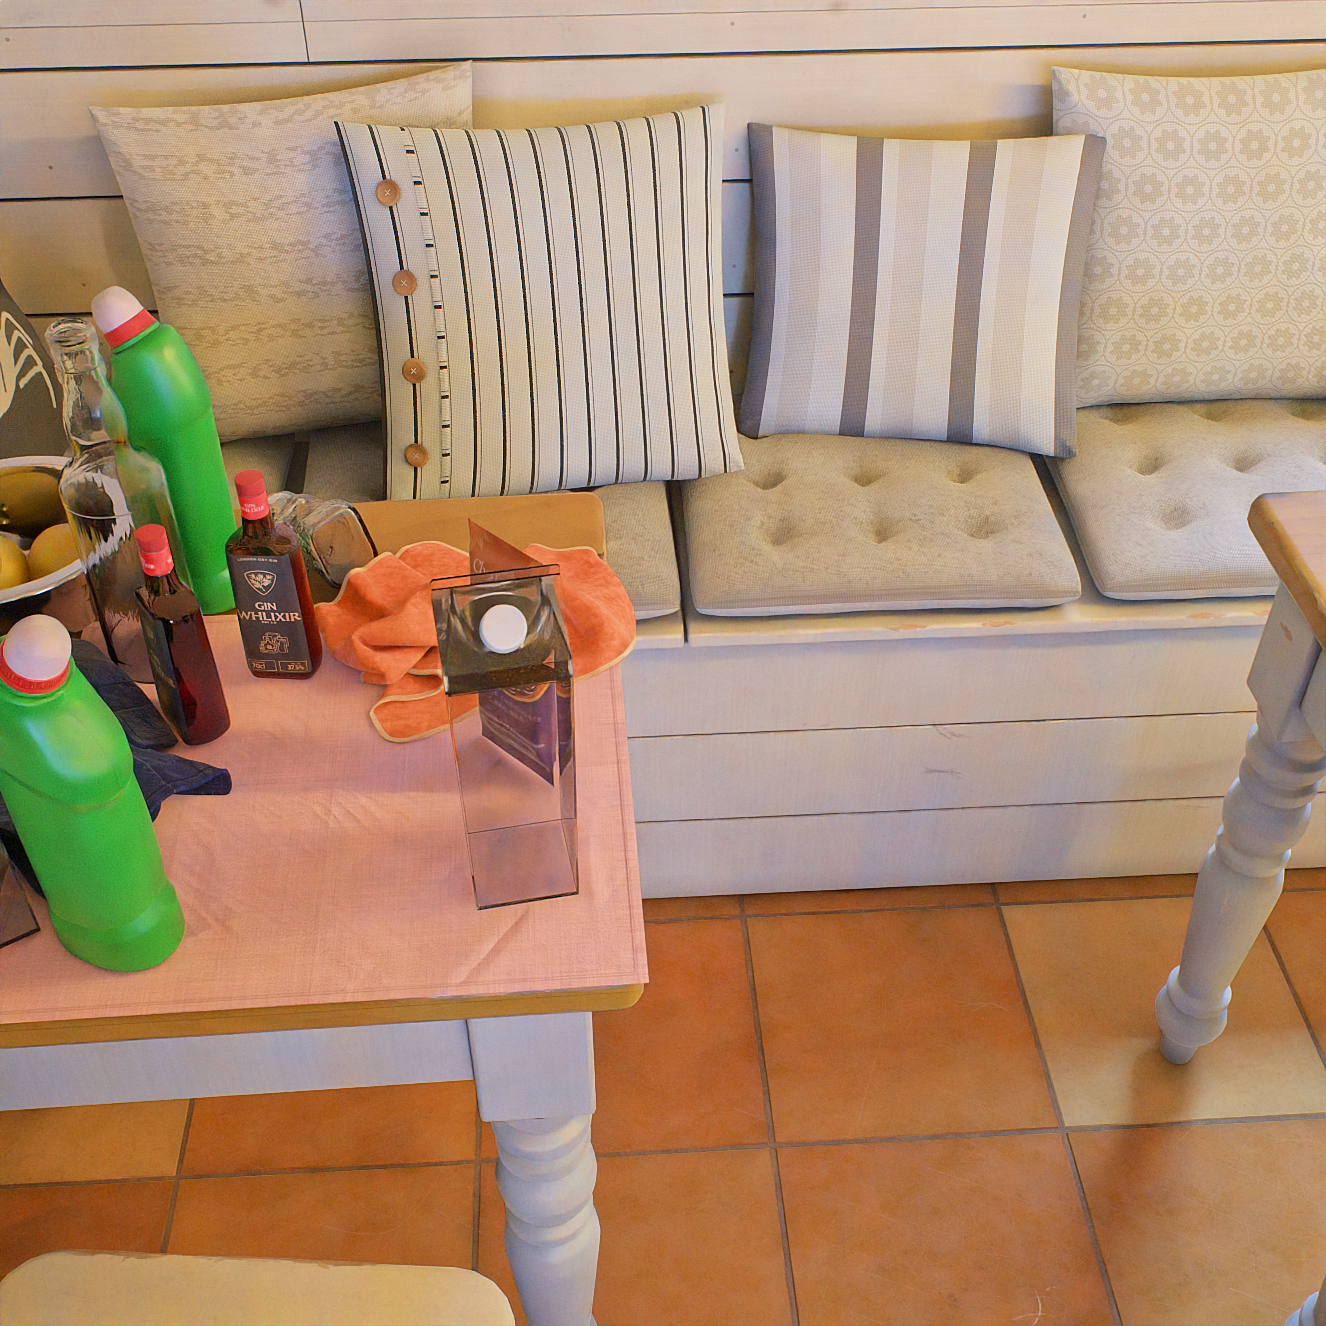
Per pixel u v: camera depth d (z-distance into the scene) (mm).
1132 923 1997
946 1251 1663
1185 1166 1738
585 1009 1010
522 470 1754
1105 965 1947
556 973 997
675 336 1750
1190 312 1835
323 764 1138
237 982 991
